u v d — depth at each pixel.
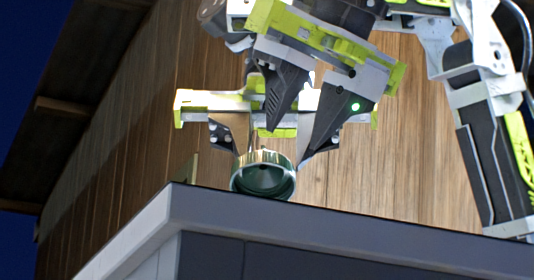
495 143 1.489
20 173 5.710
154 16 4.289
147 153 4.034
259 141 2.967
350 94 1.198
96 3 4.412
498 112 1.490
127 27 4.636
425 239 0.749
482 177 1.511
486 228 1.515
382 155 3.058
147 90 4.192
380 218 0.746
